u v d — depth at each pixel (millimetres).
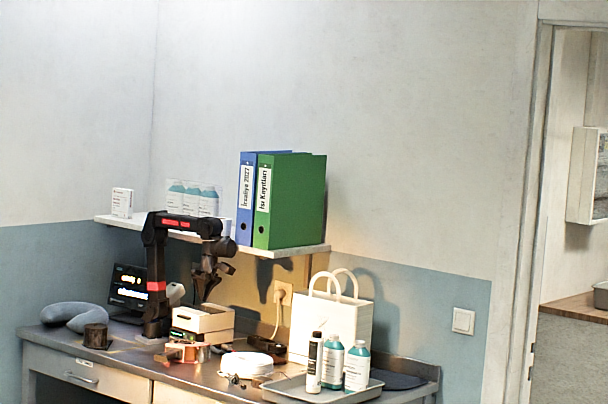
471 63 3840
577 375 5222
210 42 4538
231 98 4486
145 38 4668
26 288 4354
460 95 3872
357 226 4155
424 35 3945
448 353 3948
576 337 5217
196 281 4058
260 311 4449
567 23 3622
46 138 4342
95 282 4622
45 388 4485
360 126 4125
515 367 3828
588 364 5187
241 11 4434
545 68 3729
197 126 4602
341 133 4177
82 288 4573
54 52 4319
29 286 4364
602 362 5145
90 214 4559
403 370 4031
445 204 3929
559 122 5268
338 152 4189
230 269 4012
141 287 4516
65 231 4469
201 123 4588
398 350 4072
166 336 4331
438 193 3943
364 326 3981
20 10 4172
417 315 4017
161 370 3871
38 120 4302
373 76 4081
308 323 4047
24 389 4323
